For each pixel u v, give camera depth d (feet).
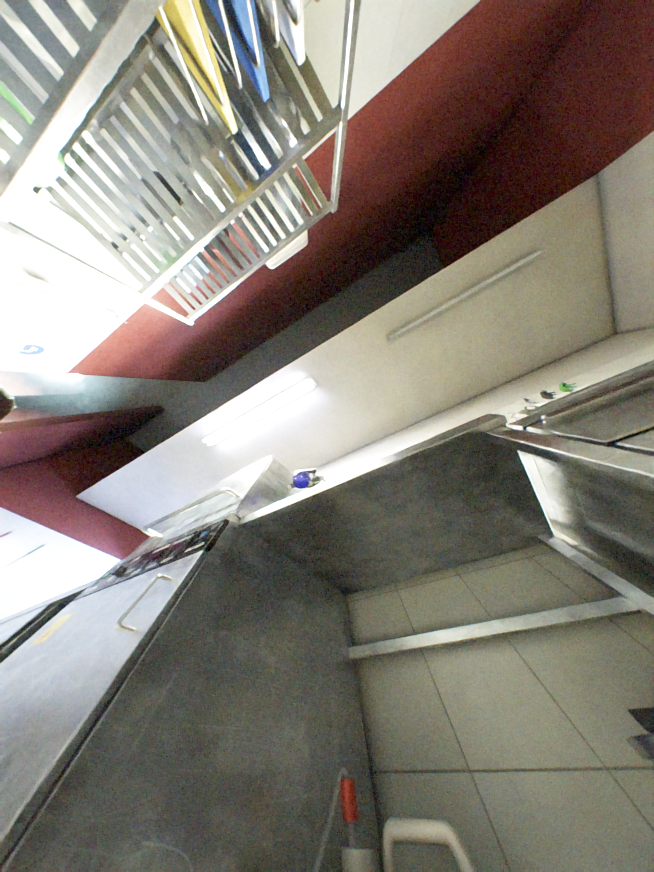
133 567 2.092
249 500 2.516
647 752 0.903
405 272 8.525
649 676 1.328
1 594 6.027
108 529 9.029
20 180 1.267
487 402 5.799
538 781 1.217
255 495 2.686
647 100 3.373
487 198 5.837
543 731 1.341
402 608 2.351
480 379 6.268
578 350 5.842
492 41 3.016
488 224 6.234
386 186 4.599
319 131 1.854
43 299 2.940
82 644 1.279
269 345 9.950
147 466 8.036
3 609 5.897
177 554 1.815
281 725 1.261
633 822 1.030
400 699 1.760
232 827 0.887
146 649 1.039
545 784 1.201
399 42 2.487
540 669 1.551
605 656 1.466
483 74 3.397
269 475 3.376
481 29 2.810
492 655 1.724
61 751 0.727
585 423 1.291
